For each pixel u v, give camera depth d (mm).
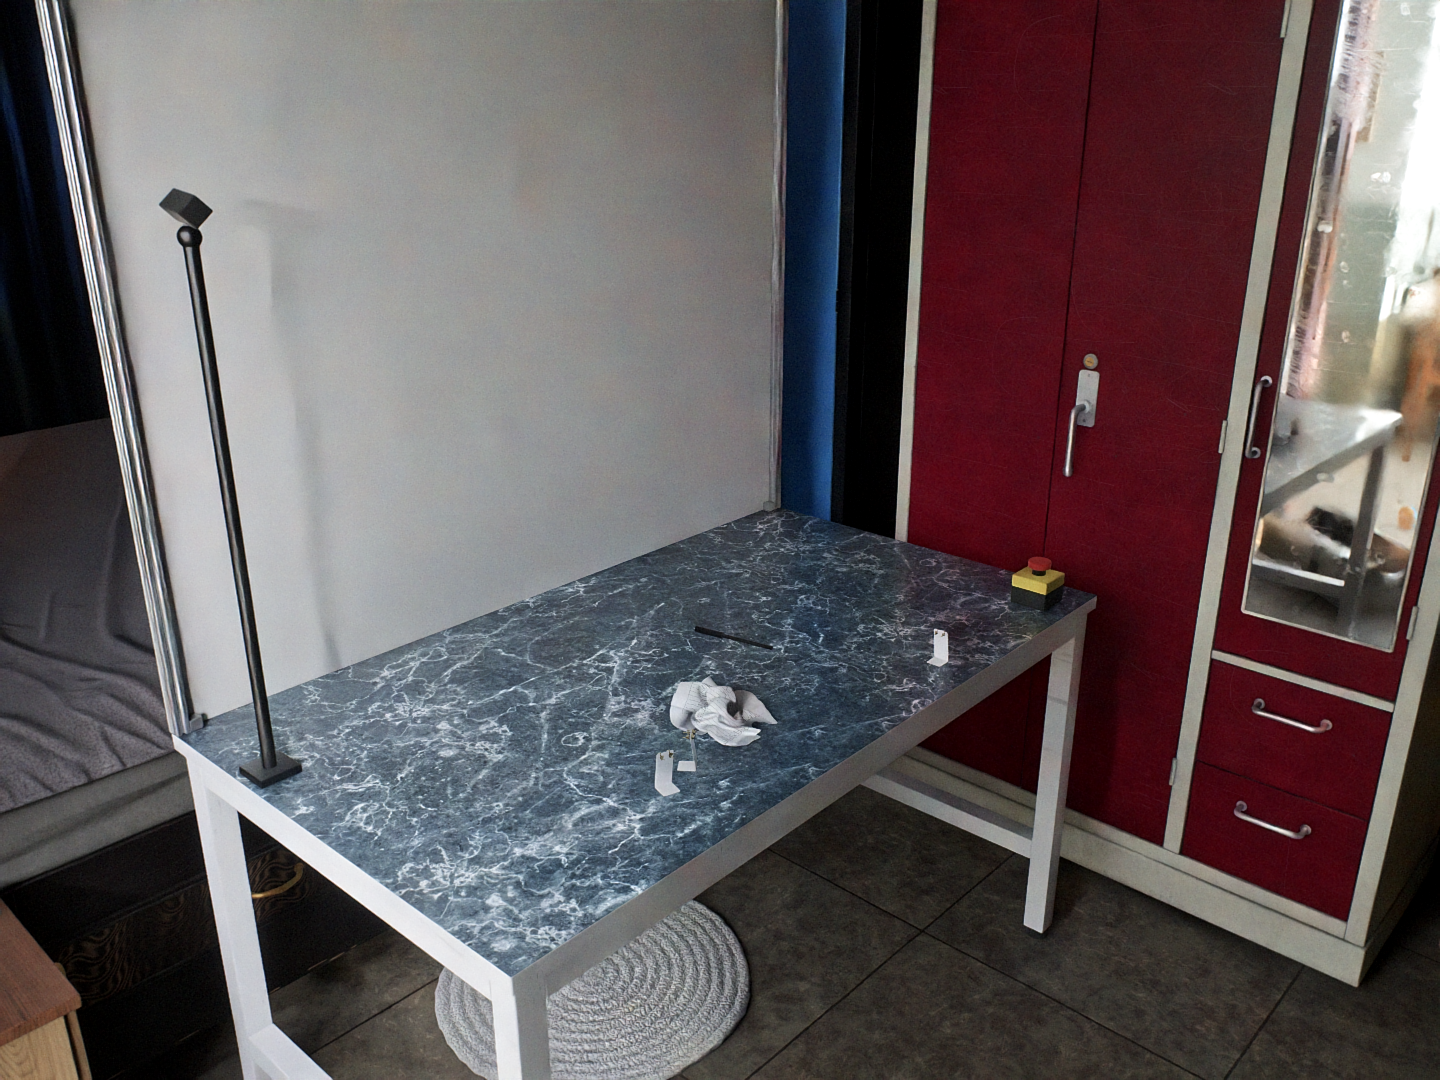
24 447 3284
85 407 3659
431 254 1864
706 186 2281
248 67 1587
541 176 1986
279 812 1540
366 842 1474
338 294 1761
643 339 2250
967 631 2050
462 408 1976
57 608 2272
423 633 2024
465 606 2079
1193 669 2350
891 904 2542
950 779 2835
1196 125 2086
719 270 2362
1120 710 2487
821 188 2658
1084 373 2346
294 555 1807
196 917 2004
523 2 1882
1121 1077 2095
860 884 2606
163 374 1598
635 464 2313
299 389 1750
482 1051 2134
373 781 1604
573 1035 2170
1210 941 2431
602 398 2207
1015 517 2539
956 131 2401
